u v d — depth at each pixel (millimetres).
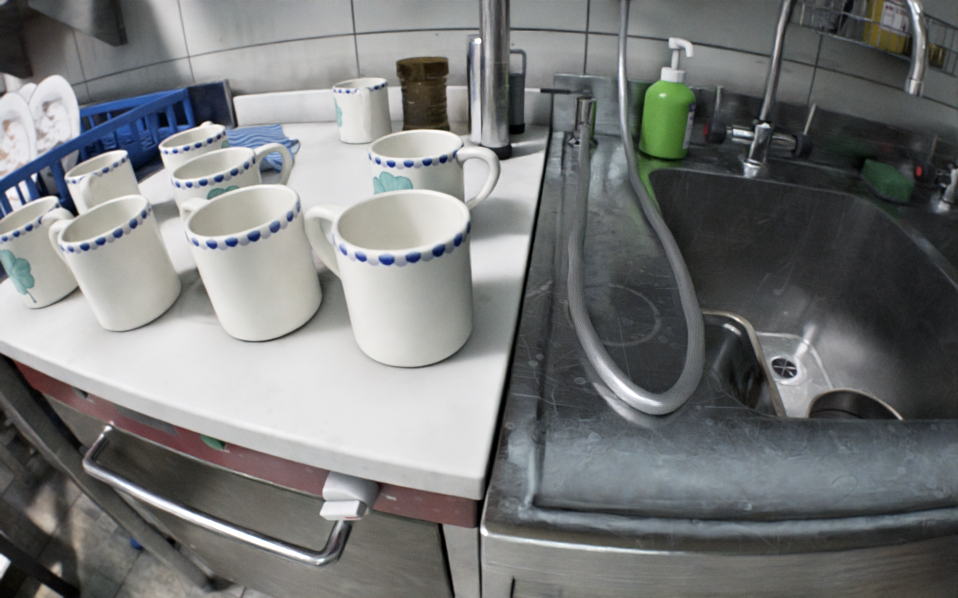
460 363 295
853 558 178
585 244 434
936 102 548
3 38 740
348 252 249
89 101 893
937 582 277
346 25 719
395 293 255
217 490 419
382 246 323
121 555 872
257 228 268
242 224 336
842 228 587
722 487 220
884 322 499
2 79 879
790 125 630
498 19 490
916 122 582
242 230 338
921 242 443
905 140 577
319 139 708
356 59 756
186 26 754
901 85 558
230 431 260
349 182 548
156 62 810
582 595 333
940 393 367
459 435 249
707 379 288
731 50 623
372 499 302
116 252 288
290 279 301
